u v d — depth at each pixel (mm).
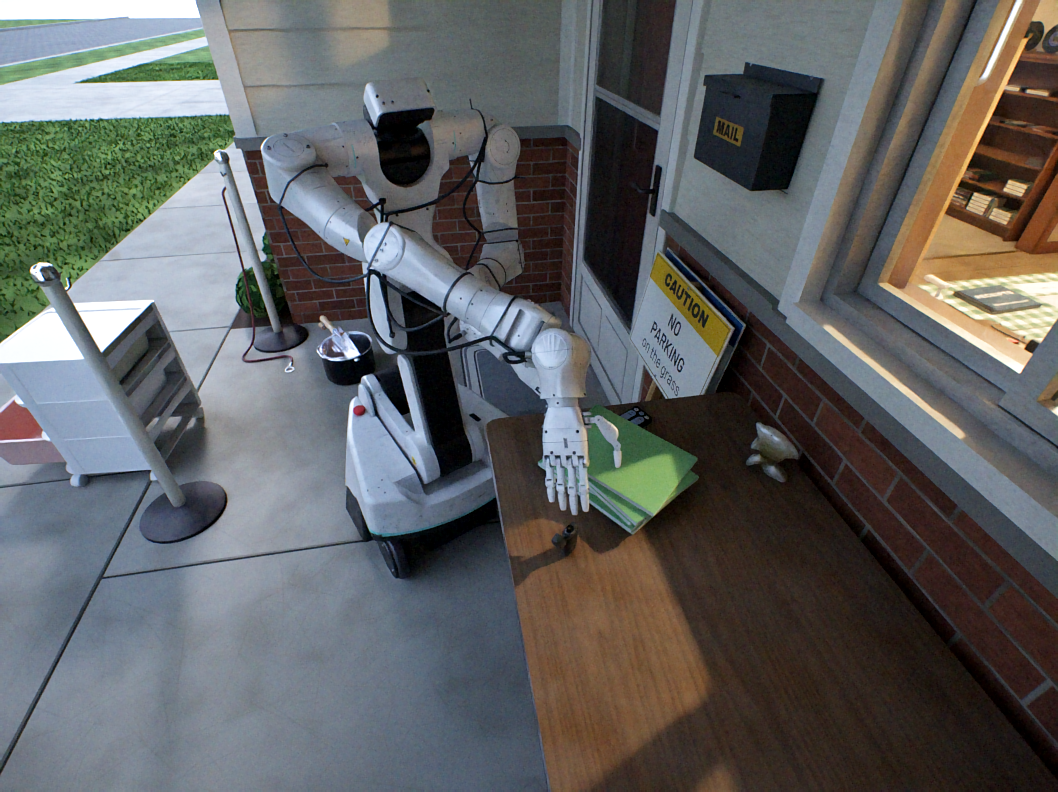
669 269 1485
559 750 665
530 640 778
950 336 847
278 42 2222
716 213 1355
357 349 2665
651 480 952
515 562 883
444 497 1540
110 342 1763
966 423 761
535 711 703
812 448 1071
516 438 1127
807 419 1077
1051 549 634
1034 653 686
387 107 1002
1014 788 632
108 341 1776
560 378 848
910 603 823
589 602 825
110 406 1802
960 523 769
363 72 2332
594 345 2560
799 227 1060
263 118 2370
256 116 2361
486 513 1770
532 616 807
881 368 872
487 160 1208
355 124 1045
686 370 1381
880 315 956
